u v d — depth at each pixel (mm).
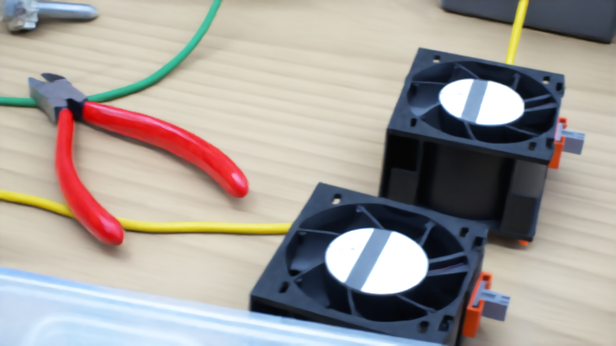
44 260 437
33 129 505
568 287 444
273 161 498
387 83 554
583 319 430
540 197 475
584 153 518
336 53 574
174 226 453
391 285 377
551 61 582
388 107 538
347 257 387
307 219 401
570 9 593
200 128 514
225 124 518
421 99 474
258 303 378
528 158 435
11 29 567
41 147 495
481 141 454
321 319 364
